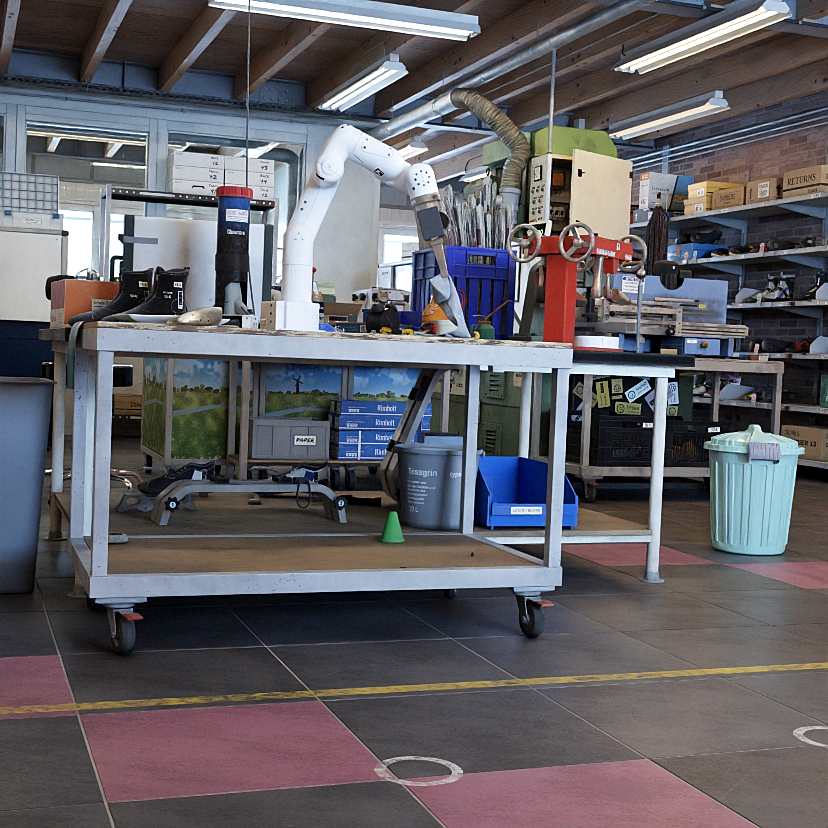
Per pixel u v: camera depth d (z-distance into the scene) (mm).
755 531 4984
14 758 2220
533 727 2536
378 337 3138
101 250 9854
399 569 3216
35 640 3096
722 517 5054
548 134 8185
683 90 9321
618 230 8174
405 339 3163
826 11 6891
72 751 2271
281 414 6654
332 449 6547
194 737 2381
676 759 2368
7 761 2203
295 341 3065
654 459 4280
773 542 5003
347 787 2142
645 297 7013
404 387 6880
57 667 2850
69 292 3995
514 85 9276
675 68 8358
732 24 6713
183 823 1951
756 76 8494
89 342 3069
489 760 2317
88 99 9801
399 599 3804
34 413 3614
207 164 9723
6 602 3528
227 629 3304
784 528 5022
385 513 4418
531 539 4135
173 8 8110
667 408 7464
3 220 8122
